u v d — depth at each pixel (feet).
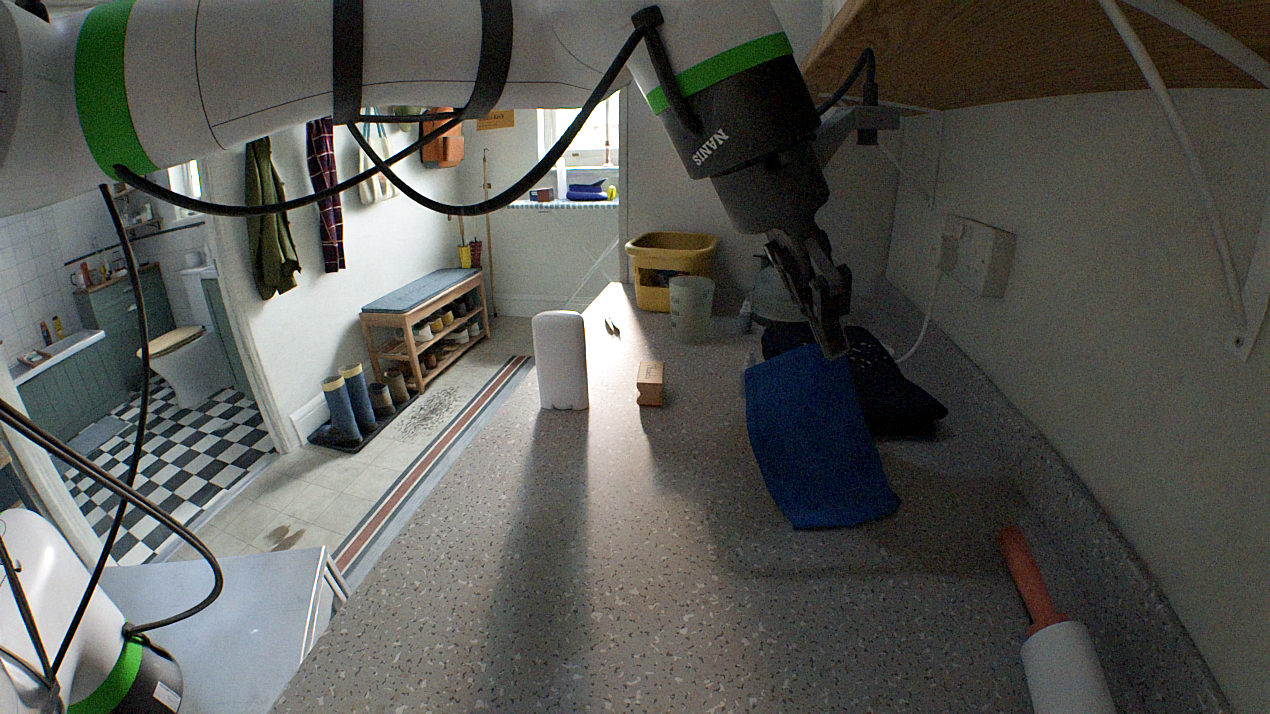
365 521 4.810
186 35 0.441
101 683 0.553
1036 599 0.817
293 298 5.762
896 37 0.979
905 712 0.719
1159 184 0.742
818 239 0.942
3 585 0.335
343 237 6.673
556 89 1.040
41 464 2.010
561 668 0.844
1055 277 1.250
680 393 1.932
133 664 0.705
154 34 0.395
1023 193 1.415
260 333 5.190
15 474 1.379
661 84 0.792
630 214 3.202
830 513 1.255
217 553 3.893
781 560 1.130
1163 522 0.705
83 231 5.925
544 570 1.088
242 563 1.441
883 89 1.763
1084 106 0.990
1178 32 0.379
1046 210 1.278
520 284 11.017
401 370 7.780
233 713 0.877
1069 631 0.662
